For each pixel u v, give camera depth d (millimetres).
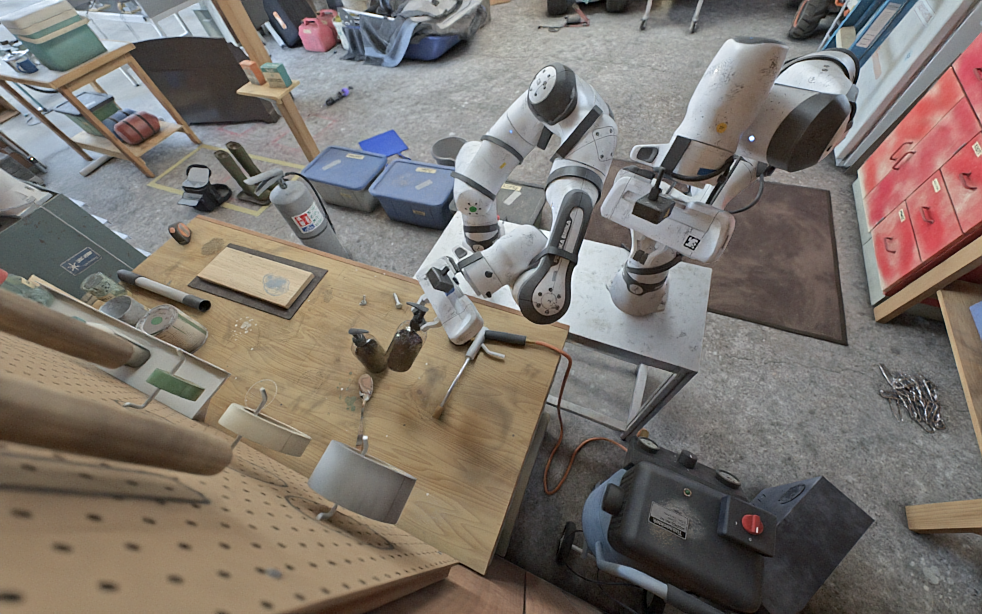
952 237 1526
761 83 446
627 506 794
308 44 4560
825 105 454
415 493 801
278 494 369
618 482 1040
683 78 3369
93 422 162
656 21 4113
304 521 311
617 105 3224
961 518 1221
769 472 1533
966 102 1663
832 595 1300
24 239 1435
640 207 509
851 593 1298
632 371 1839
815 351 1804
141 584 119
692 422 1674
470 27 3865
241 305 1159
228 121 3783
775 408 1673
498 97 3510
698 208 517
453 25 3713
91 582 109
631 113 3132
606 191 2601
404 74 3992
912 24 2065
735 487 878
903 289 1746
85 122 3292
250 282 1180
